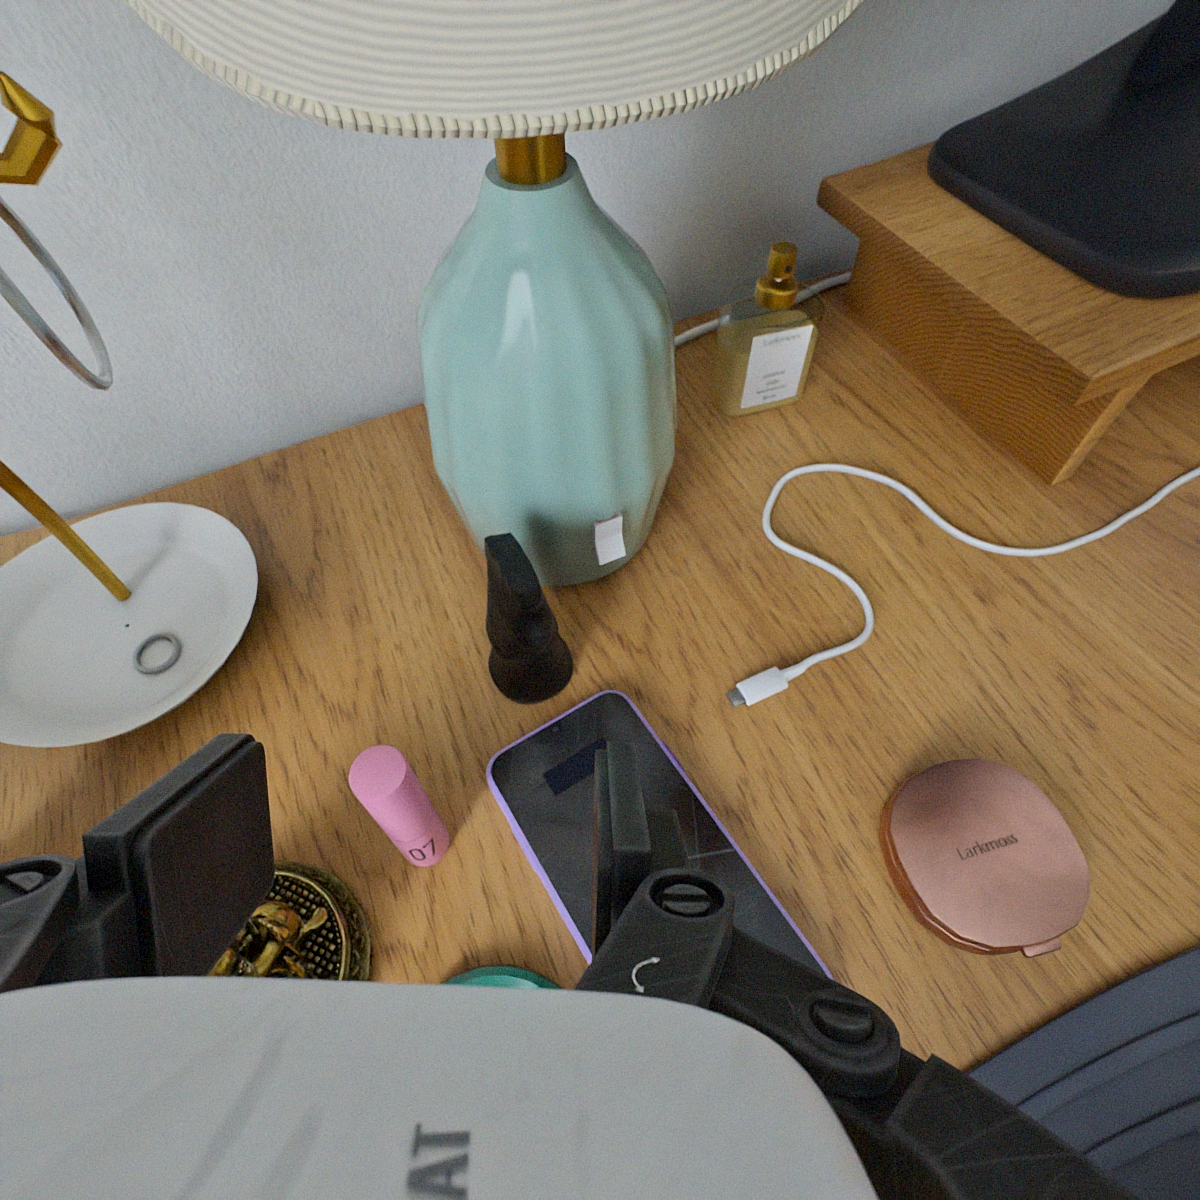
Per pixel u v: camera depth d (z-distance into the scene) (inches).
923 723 12.46
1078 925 10.63
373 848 11.52
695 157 16.79
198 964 4.35
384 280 15.83
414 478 15.98
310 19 5.53
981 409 16.23
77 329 14.03
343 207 14.35
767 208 18.72
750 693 12.58
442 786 12.06
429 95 5.65
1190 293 12.95
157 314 14.35
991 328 13.48
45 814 11.97
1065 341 12.66
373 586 14.37
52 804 12.06
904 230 14.77
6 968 2.97
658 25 5.53
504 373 10.13
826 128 17.73
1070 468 15.04
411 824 9.88
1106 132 15.10
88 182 12.67
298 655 13.54
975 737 12.29
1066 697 12.65
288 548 14.97
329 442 16.67
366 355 16.99
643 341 10.49
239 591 13.73
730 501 15.37
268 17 5.67
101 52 11.89
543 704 12.84
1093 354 12.43
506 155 9.11
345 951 10.22
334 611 14.07
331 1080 2.00
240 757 4.85
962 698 12.70
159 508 14.63
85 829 11.81
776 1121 1.99
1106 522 14.80
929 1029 9.94
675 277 19.13
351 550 14.89
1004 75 19.19
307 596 14.28
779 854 11.31
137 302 14.06
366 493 15.76
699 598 14.01
